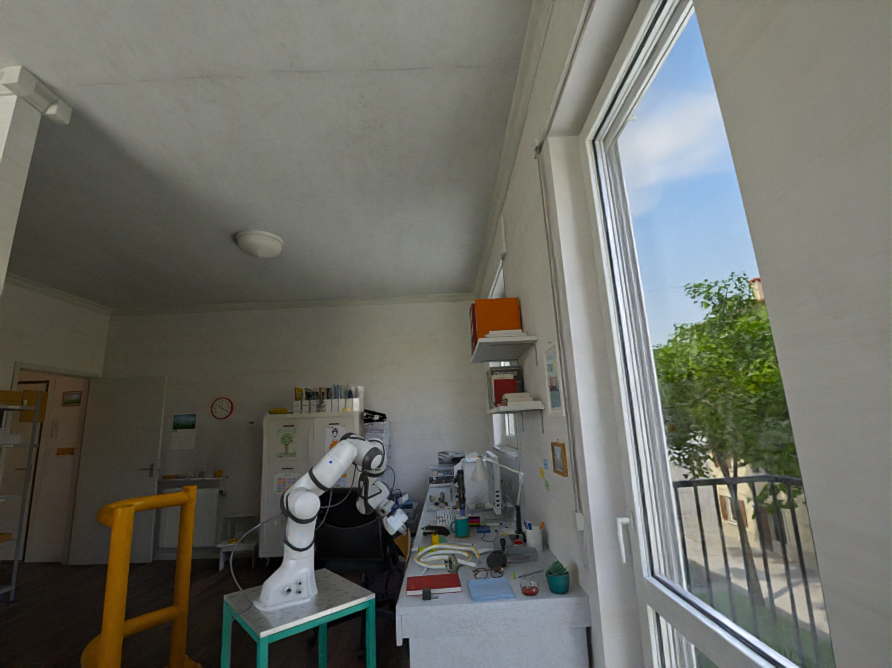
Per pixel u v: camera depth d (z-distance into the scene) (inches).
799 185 20.66
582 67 53.97
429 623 55.41
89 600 133.97
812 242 20.10
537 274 79.33
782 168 21.66
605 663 50.70
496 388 93.53
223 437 190.24
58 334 173.52
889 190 16.30
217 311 203.16
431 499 133.13
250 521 182.32
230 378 196.30
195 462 187.63
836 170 18.58
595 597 53.70
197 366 197.42
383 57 71.01
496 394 93.23
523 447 101.58
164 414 192.25
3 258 66.44
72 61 67.37
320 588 61.68
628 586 52.70
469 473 128.38
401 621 55.51
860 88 17.18
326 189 110.10
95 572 162.51
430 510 117.03
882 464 17.04
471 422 192.81
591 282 61.84
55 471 185.93
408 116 85.30
